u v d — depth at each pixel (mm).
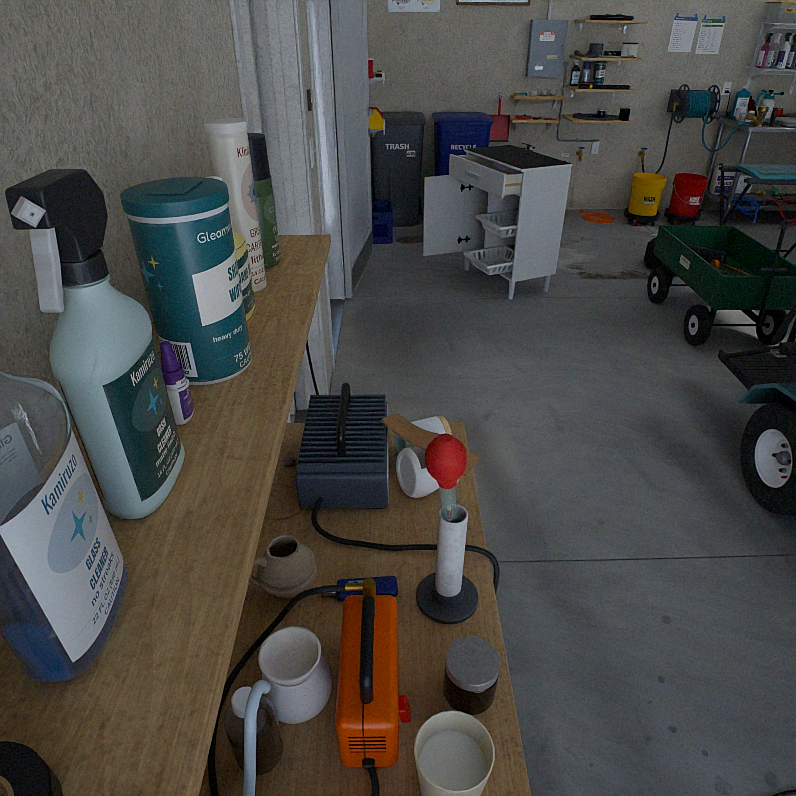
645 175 5469
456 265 4631
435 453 752
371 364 3343
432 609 912
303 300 847
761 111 4931
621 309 3948
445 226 4319
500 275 4454
